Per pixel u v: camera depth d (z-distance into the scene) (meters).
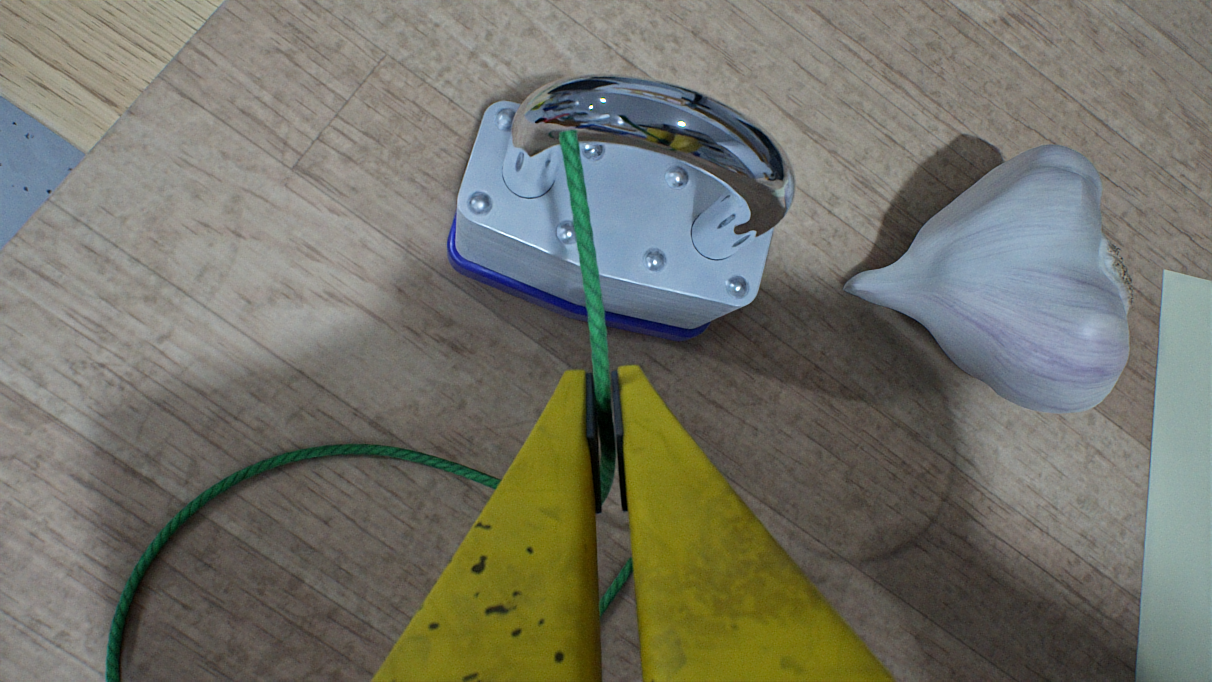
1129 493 0.245
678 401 0.223
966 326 0.207
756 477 0.225
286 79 0.215
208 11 0.361
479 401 0.213
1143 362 0.252
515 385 0.216
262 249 0.208
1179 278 0.258
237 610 0.197
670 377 0.224
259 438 0.202
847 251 0.238
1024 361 0.197
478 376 0.214
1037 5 0.261
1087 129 0.259
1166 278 0.257
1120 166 0.260
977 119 0.252
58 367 0.196
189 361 0.202
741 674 0.077
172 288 0.203
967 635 0.230
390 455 0.204
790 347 0.231
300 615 0.199
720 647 0.080
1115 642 0.238
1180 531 0.247
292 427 0.204
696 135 0.127
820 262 0.236
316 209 0.212
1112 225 0.256
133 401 0.198
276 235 0.209
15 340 0.195
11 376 0.194
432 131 0.220
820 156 0.241
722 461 0.224
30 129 1.052
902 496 0.232
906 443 0.234
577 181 0.117
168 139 0.207
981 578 0.233
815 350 0.233
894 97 0.248
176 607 0.194
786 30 0.244
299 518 0.202
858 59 0.247
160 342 0.201
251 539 0.199
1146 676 0.239
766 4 0.244
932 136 0.248
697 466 0.108
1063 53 0.261
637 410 0.122
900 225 0.243
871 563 0.228
